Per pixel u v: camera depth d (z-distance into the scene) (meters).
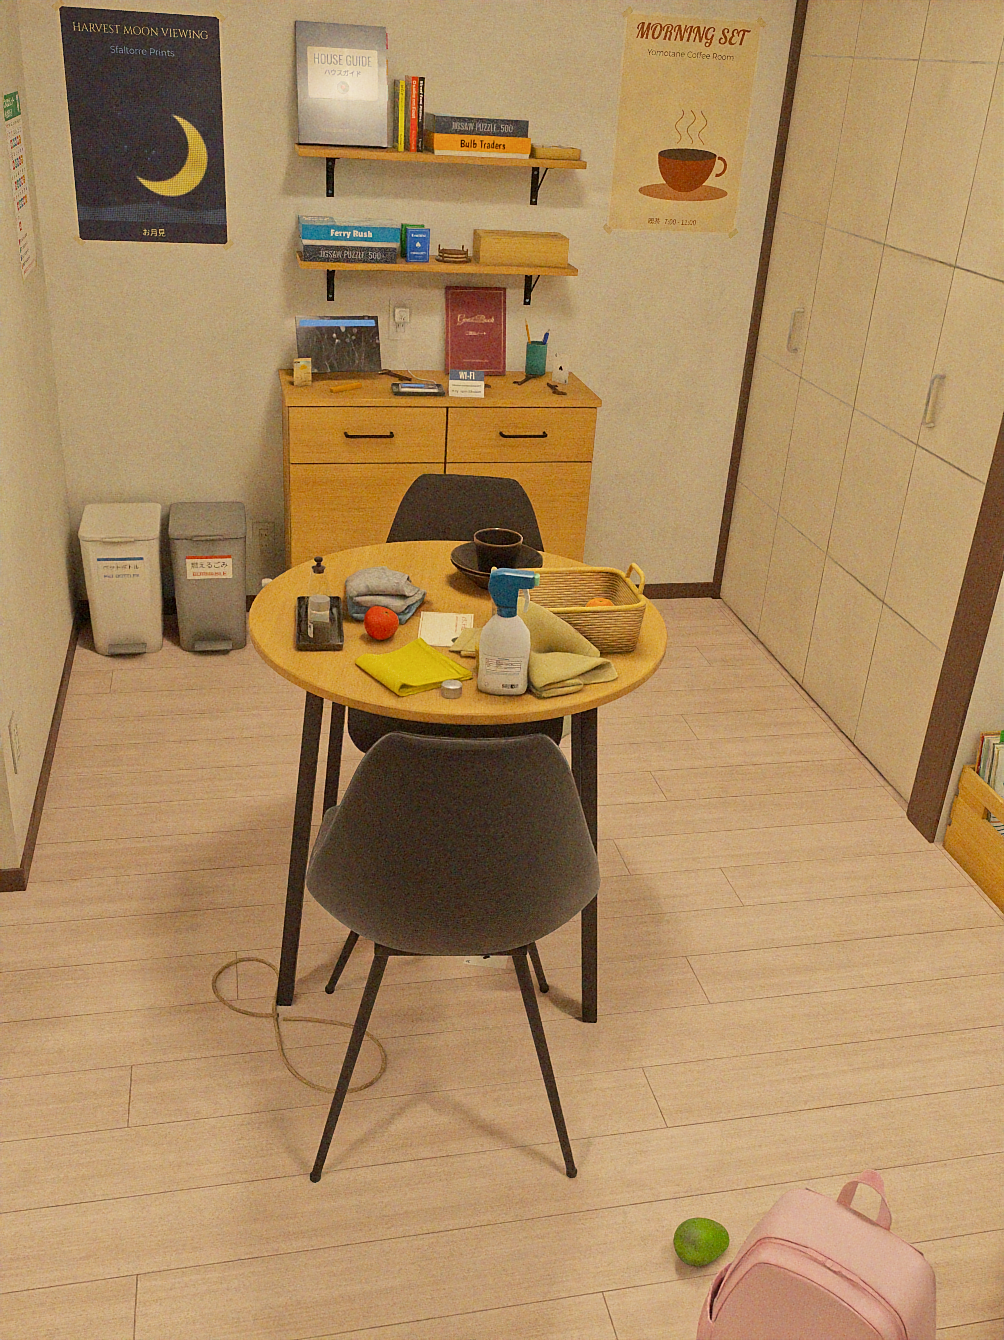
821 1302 1.536
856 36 3.316
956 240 2.910
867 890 2.891
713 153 3.735
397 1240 1.970
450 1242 1.972
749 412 4.089
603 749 3.406
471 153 3.409
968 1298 1.937
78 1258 1.907
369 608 2.325
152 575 3.647
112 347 3.622
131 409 3.713
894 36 3.133
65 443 3.716
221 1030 2.361
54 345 3.586
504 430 3.615
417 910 1.827
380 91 3.406
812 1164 2.156
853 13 3.326
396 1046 2.351
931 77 2.982
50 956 2.519
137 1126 2.144
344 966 2.416
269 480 3.899
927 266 3.033
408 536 2.745
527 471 3.687
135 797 3.057
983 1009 2.543
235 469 3.861
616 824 3.076
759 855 2.993
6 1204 1.986
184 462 3.817
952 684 2.952
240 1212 1.999
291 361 3.749
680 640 4.078
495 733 2.519
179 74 3.344
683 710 3.639
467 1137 2.164
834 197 3.470
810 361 3.653
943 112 2.939
